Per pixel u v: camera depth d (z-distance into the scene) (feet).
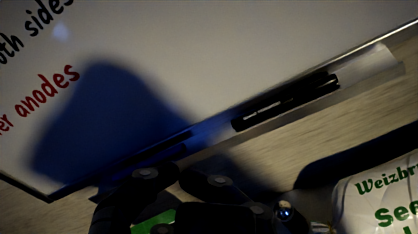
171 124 1.345
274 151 1.598
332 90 1.092
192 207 0.200
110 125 1.333
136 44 1.034
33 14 0.929
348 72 1.098
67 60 1.069
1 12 0.917
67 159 1.507
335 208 1.341
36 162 1.518
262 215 0.559
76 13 0.939
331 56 1.104
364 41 1.059
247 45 1.055
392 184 1.203
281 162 1.677
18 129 1.328
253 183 1.833
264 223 0.532
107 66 1.097
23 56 1.044
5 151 1.443
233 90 1.208
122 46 1.038
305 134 1.501
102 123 1.321
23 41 0.999
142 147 1.459
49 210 2.001
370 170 1.322
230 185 0.665
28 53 1.036
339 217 1.306
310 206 1.769
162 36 1.015
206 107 1.273
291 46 1.065
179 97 1.225
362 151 1.630
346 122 1.446
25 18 0.937
